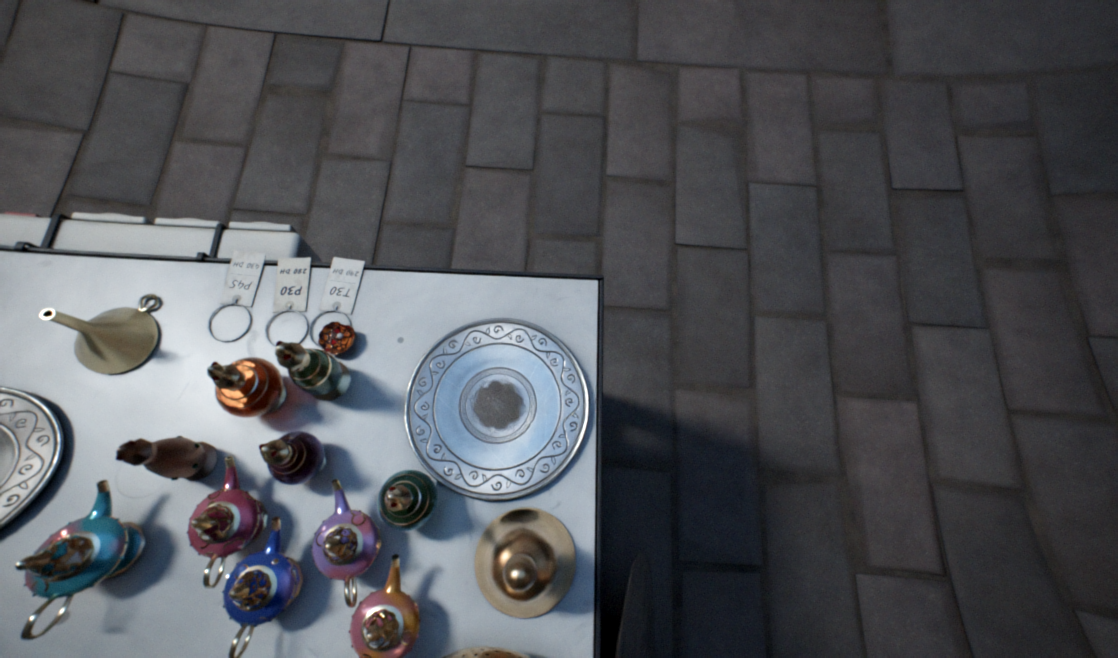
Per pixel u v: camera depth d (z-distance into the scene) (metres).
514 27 0.951
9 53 0.899
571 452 0.376
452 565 0.357
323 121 0.889
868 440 0.749
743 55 0.944
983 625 0.687
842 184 0.872
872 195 0.866
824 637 0.676
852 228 0.849
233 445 0.377
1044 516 0.729
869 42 0.959
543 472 0.371
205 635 0.344
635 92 0.917
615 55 0.939
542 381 0.392
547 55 0.940
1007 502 0.731
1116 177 0.878
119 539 0.336
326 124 0.888
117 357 0.383
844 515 0.723
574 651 0.344
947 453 0.747
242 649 0.324
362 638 0.319
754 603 0.686
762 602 0.689
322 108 0.896
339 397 0.389
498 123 0.892
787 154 0.885
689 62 0.939
